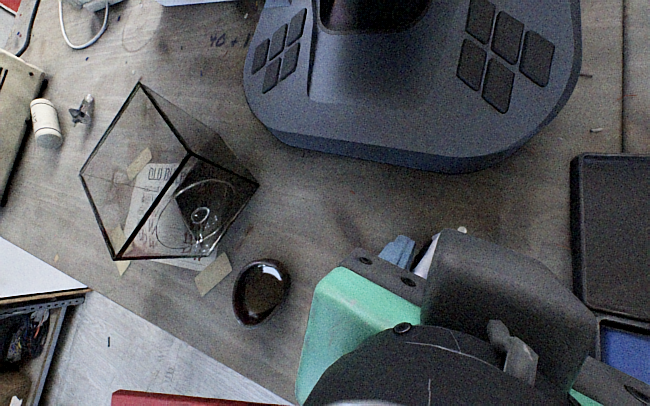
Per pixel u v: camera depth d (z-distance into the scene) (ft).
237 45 0.808
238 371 0.591
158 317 0.712
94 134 1.022
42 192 1.087
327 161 0.610
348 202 0.571
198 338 0.649
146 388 4.459
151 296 0.738
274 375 0.557
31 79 1.204
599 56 0.450
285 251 0.605
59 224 0.990
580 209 0.399
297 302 0.570
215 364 4.043
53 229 0.999
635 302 0.369
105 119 1.013
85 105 1.028
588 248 0.400
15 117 1.170
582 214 0.396
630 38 0.439
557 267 0.416
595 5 0.467
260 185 0.670
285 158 0.657
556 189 0.436
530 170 0.456
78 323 5.472
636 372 0.333
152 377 4.457
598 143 0.427
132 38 1.056
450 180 0.501
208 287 0.662
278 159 0.664
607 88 0.437
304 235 0.595
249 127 0.723
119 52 1.073
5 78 1.127
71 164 1.043
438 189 0.506
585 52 0.459
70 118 1.121
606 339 0.351
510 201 0.458
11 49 1.566
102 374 4.918
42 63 1.349
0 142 1.137
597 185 0.410
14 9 4.847
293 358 0.549
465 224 0.477
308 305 0.559
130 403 1.069
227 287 0.647
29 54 1.441
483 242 0.211
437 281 0.167
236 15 0.838
